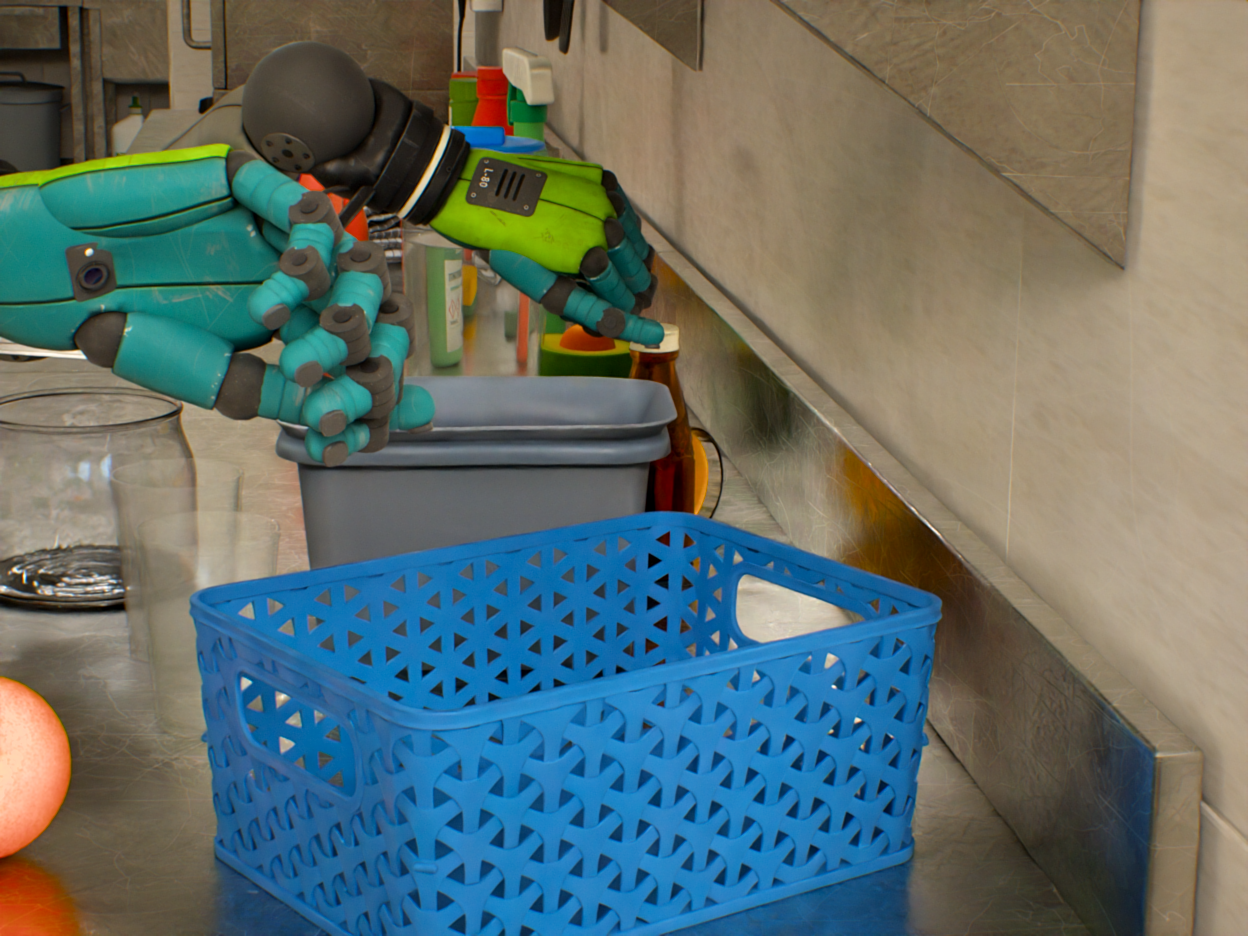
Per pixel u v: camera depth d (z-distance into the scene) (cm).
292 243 75.0
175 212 77.5
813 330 163.8
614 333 137.5
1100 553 105.6
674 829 98.2
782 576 114.0
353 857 96.0
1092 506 106.5
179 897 102.2
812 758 101.9
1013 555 118.5
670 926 99.2
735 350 177.8
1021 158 98.7
